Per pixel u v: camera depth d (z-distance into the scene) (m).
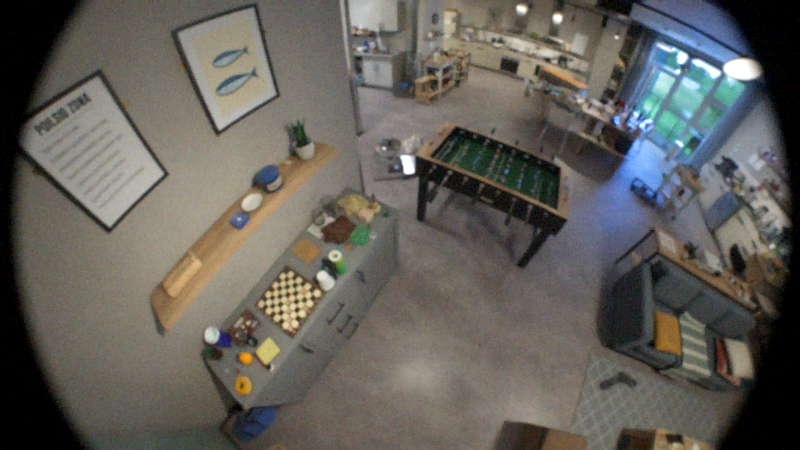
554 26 4.650
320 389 1.655
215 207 0.908
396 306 2.154
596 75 4.701
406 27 4.158
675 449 0.680
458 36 6.636
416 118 4.257
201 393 1.043
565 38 4.850
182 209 0.750
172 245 0.745
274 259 1.421
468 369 1.767
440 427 1.463
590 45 4.537
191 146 0.693
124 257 0.542
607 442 1.119
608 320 1.880
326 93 1.230
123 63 0.339
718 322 1.089
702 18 0.982
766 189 1.485
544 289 2.189
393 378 1.742
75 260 0.362
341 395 1.635
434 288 2.260
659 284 1.437
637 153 3.781
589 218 2.768
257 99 0.864
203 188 0.816
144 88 0.435
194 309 0.927
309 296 1.279
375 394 1.652
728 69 0.858
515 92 5.453
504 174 1.981
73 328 0.353
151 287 0.677
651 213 2.827
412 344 1.929
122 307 0.550
